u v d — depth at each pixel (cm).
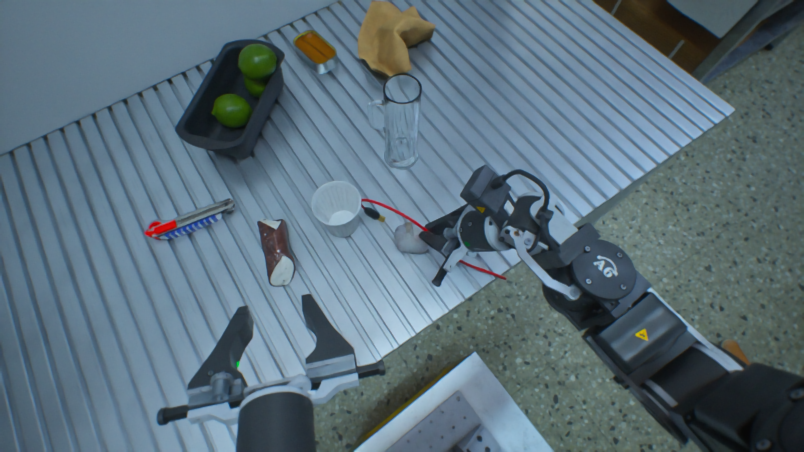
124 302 63.7
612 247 39.0
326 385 31.0
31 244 68.1
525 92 79.7
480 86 80.6
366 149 74.8
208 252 66.9
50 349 62.0
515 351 130.1
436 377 114.8
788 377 24.5
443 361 129.3
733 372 33.5
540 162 72.9
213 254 66.7
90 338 61.5
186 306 63.2
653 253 143.0
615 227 147.5
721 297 136.1
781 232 145.4
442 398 81.8
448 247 51.8
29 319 62.8
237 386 30.7
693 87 79.4
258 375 59.8
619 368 38.0
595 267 37.9
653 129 75.4
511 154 73.7
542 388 125.4
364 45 83.7
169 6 72.3
